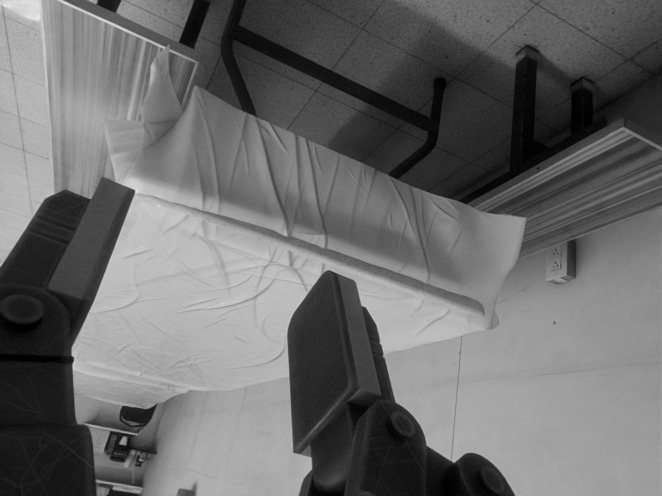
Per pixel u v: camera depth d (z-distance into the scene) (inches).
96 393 197.04
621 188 45.05
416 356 78.94
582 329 53.58
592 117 56.07
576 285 56.10
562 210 49.75
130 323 72.74
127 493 248.63
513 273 65.59
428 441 69.86
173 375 113.79
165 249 43.40
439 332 49.51
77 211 3.96
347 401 3.96
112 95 46.21
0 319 2.74
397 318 49.09
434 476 3.86
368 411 3.72
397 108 56.82
